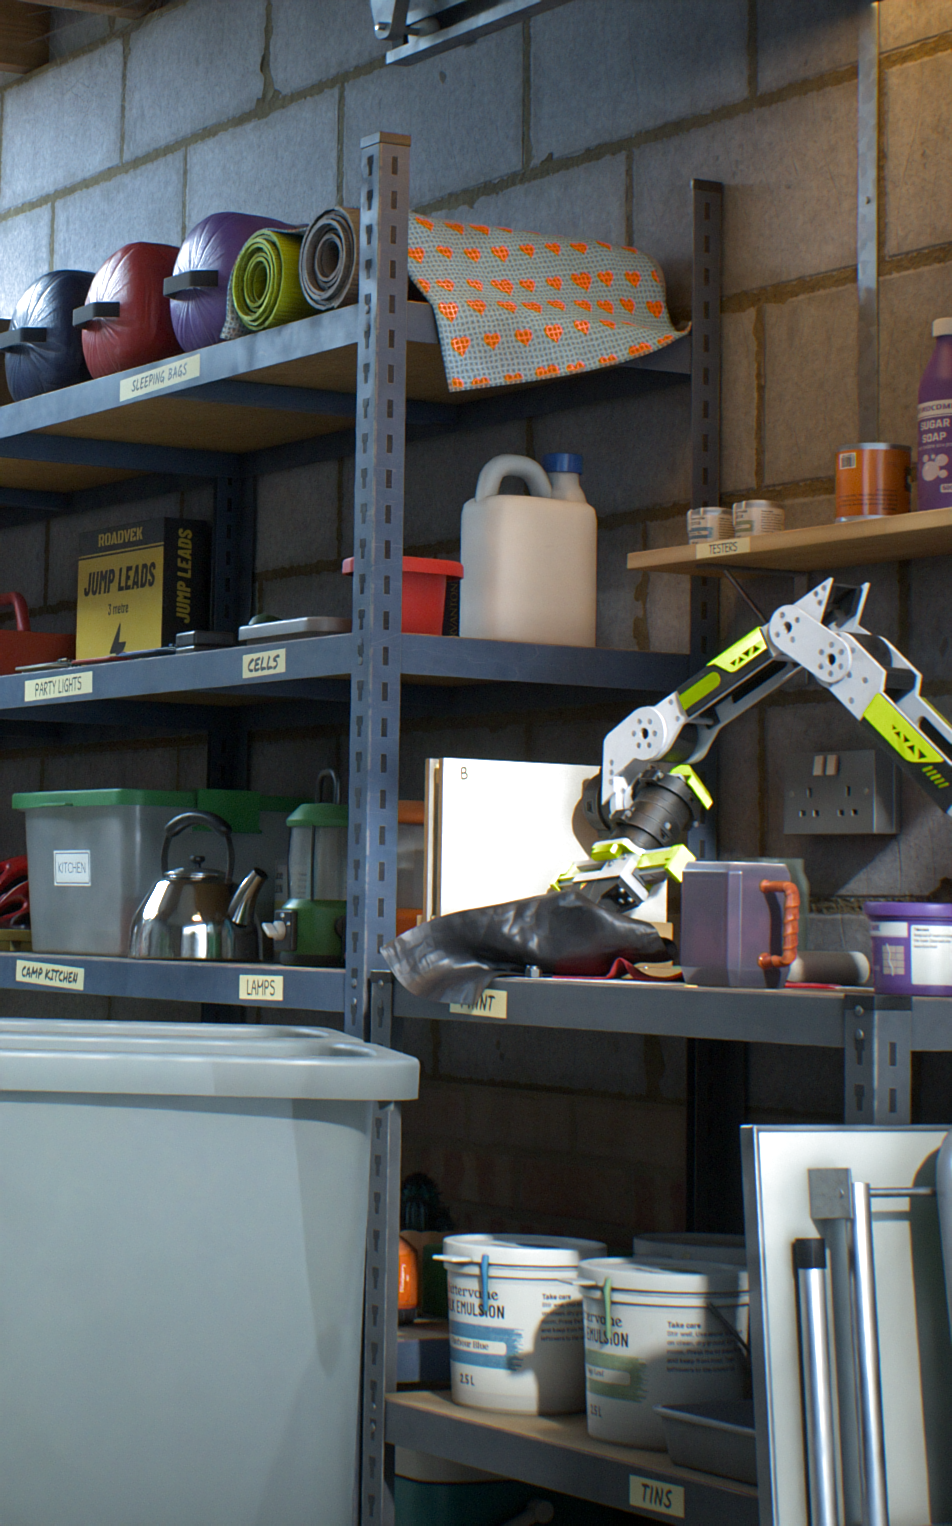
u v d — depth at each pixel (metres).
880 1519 2.623
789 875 3.103
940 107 3.489
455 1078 4.159
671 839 3.379
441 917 3.376
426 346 3.838
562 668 3.653
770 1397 2.654
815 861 3.574
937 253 3.475
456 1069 4.158
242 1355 1.764
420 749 4.290
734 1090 3.655
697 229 3.786
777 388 3.695
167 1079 1.760
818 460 3.622
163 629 4.742
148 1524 1.752
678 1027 3.021
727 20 3.829
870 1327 2.652
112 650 4.865
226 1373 1.762
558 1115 3.957
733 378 3.767
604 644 3.948
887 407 3.527
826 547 3.390
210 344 3.997
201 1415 1.759
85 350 4.292
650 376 3.892
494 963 3.379
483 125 4.272
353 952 3.524
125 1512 1.751
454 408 4.255
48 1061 1.760
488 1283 3.338
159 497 4.989
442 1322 3.648
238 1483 1.757
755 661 3.305
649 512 3.889
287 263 3.793
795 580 3.634
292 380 4.103
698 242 3.785
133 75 5.177
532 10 3.806
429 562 3.662
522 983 3.247
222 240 3.982
